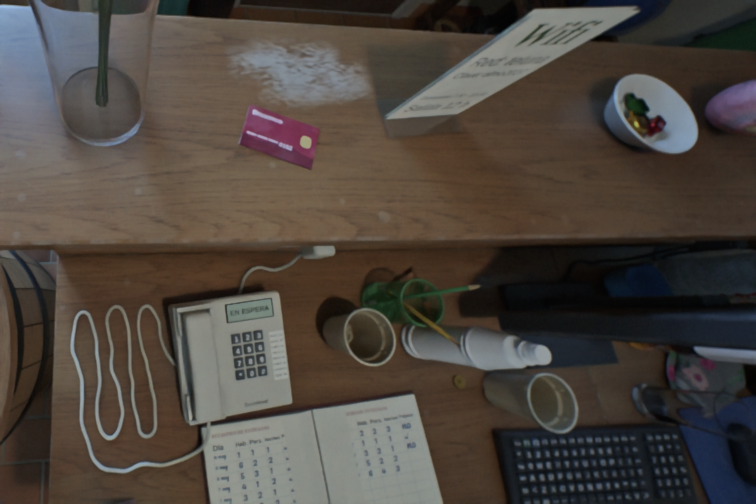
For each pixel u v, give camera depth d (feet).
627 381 2.177
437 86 1.044
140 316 1.962
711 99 1.373
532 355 1.472
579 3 4.139
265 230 1.084
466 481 1.924
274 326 1.866
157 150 1.114
